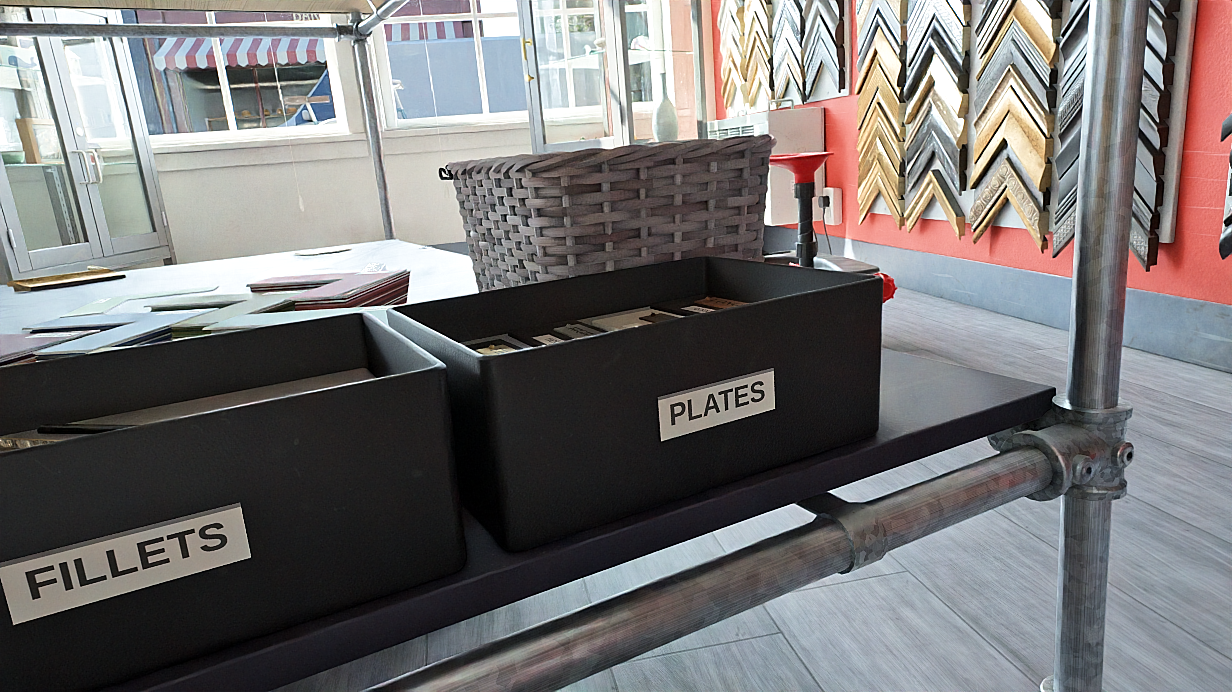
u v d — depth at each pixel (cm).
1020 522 87.0
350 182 332.9
